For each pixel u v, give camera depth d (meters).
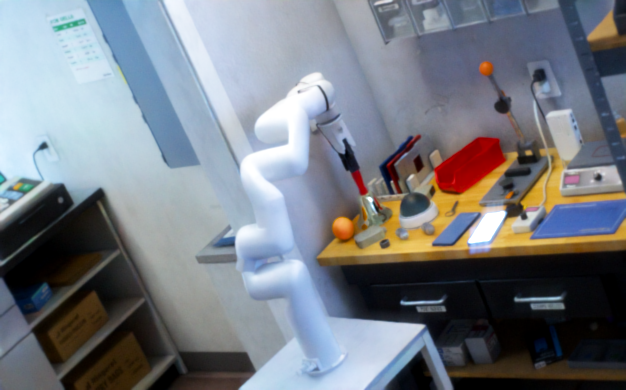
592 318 3.770
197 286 5.078
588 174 3.368
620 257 3.149
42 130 5.100
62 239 5.388
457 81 3.824
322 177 3.815
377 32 3.894
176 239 4.992
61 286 5.056
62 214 4.950
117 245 5.191
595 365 3.520
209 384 5.233
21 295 4.964
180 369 5.413
